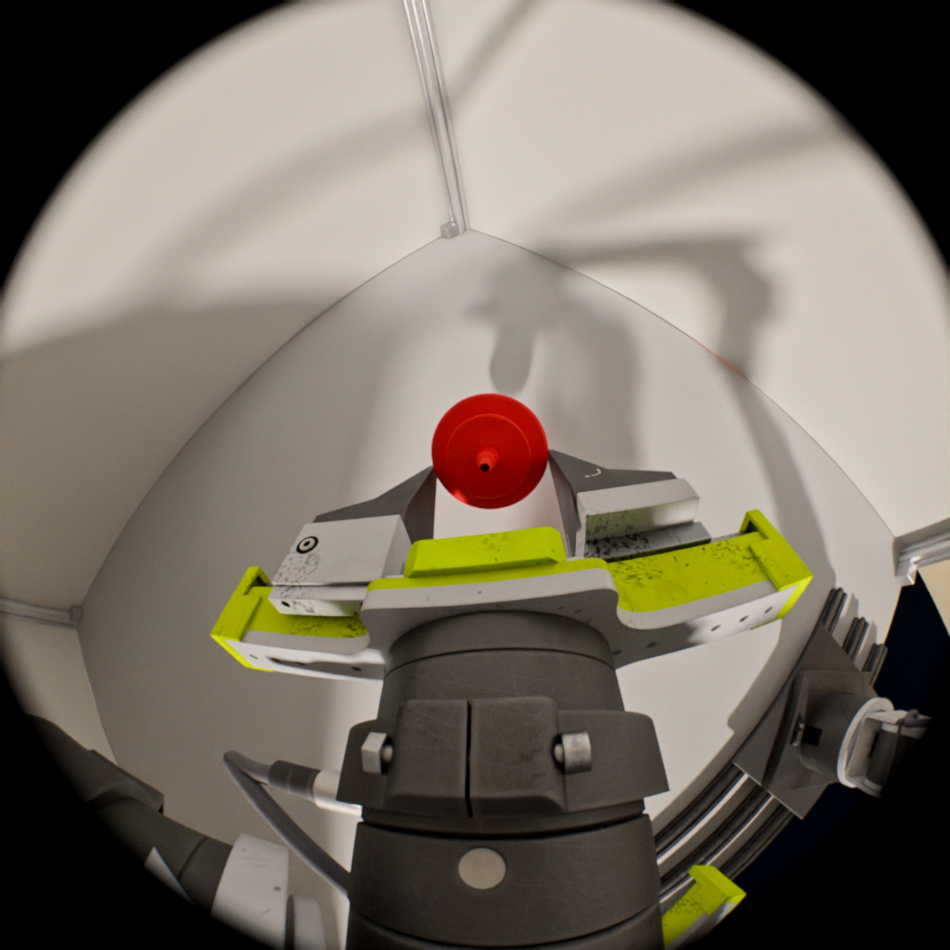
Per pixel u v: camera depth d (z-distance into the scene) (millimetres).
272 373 490
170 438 435
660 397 383
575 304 459
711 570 76
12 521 192
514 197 443
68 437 260
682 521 91
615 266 425
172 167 180
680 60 116
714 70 105
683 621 66
